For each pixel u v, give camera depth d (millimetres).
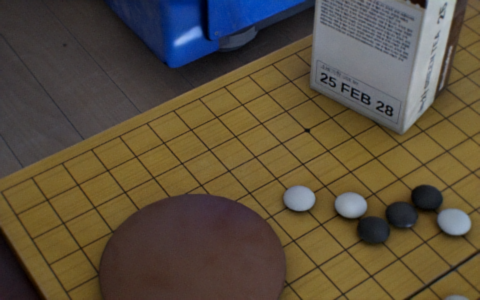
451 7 522
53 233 509
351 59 554
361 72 555
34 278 486
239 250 478
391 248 500
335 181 538
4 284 503
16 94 982
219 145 561
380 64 539
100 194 531
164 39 916
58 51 1037
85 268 491
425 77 546
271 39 1052
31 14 1090
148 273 467
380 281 484
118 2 986
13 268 512
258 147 559
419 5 489
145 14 927
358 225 506
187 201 511
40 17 1086
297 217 517
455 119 578
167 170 545
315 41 566
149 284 463
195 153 556
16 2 1109
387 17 511
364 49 540
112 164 549
